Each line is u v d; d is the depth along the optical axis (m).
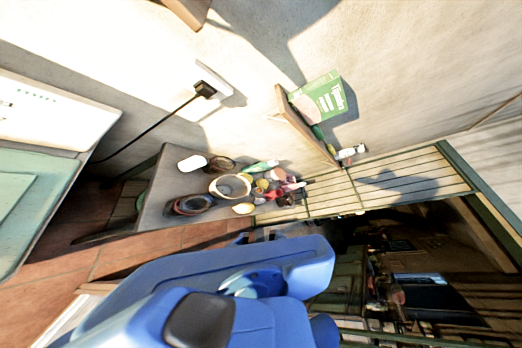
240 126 0.485
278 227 1.733
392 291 1.836
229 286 0.100
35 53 0.223
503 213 0.722
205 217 0.490
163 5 0.200
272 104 0.415
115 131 0.405
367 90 0.431
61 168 0.262
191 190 0.486
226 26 0.233
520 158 0.805
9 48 0.213
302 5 0.226
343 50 0.304
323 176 1.286
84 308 0.480
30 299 0.467
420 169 0.990
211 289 0.097
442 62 0.382
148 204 0.378
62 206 0.580
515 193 0.766
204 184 0.535
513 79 0.511
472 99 0.591
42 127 0.238
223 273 0.114
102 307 0.079
